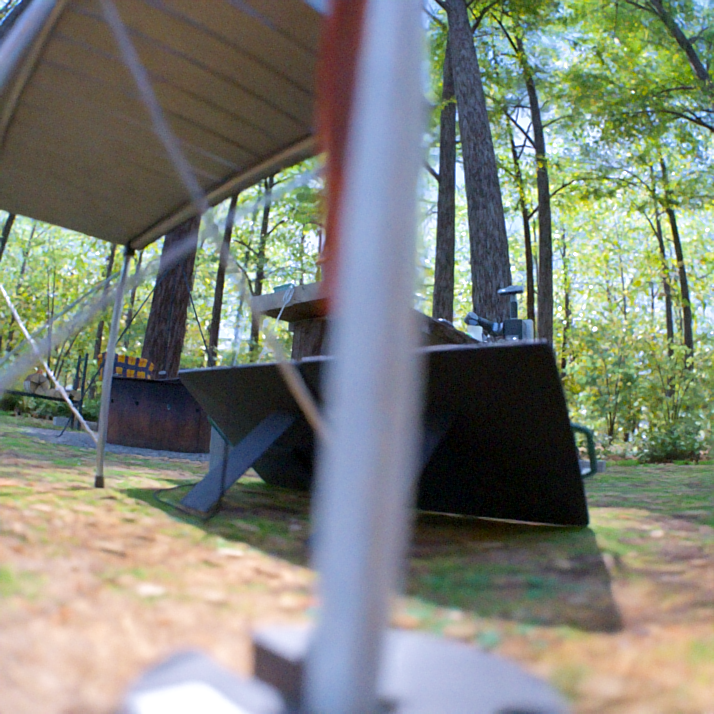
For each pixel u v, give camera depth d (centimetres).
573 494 83.4
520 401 74.4
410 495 112.7
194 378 126.2
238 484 142.6
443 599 44.7
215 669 18.6
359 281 17.7
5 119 46.9
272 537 70.8
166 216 91.1
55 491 77.1
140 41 40.4
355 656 15.5
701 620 30.0
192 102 54.2
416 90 19.0
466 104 567.1
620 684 22.3
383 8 19.4
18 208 80.3
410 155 18.3
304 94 53.6
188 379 128.7
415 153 18.6
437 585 50.7
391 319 17.0
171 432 278.1
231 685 17.2
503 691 17.6
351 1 22.8
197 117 57.9
